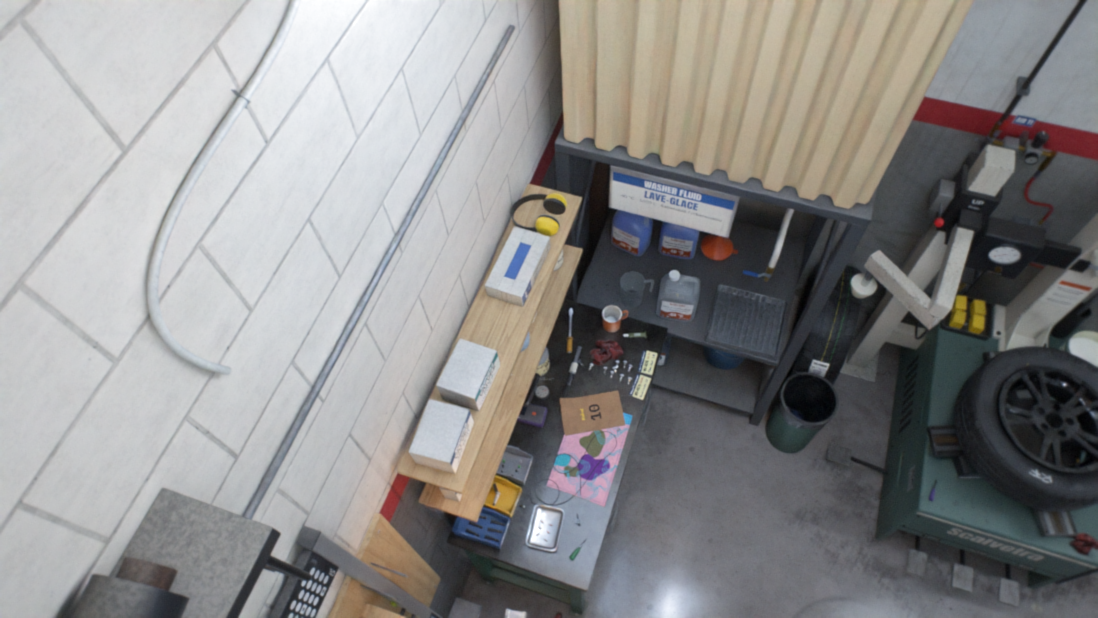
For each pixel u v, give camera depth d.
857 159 2.185
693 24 1.976
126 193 0.960
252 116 1.156
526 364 2.646
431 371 2.277
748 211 3.846
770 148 2.302
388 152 1.621
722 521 3.701
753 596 3.527
